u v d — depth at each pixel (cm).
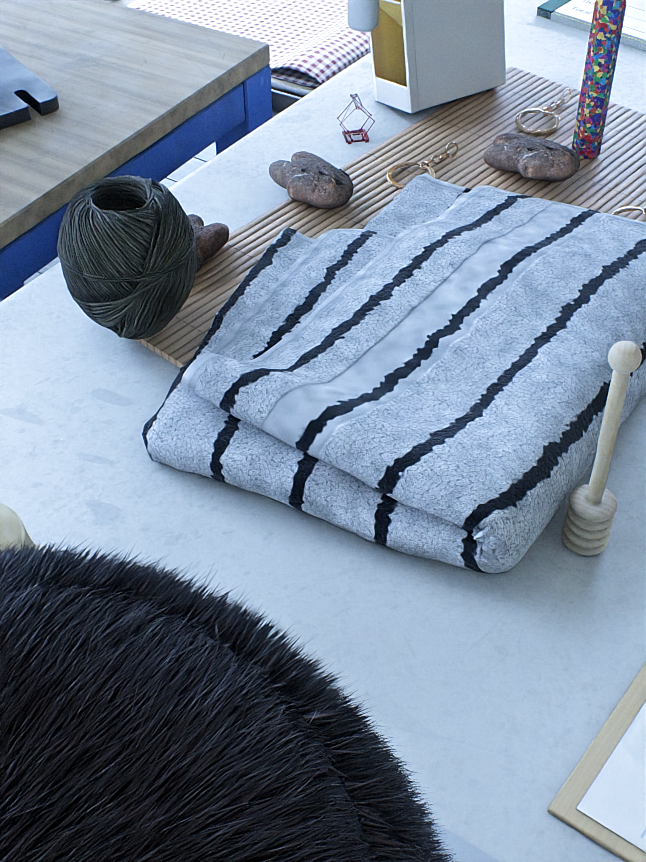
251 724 26.2
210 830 22.8
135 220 52.3
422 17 72.0
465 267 57.2
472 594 46.6
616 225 62.8
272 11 262.4
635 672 43.7
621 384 41.9
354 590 46.8
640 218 66.3
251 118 83.9
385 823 26.2
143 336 57.7
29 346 58.6
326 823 24.3
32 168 69.5
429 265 57.3
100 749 23.5
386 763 27.9
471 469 45.9
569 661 44.1
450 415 49.0
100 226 52.1
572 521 47.5
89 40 83.0
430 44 73.3
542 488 46.2
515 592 46.6
